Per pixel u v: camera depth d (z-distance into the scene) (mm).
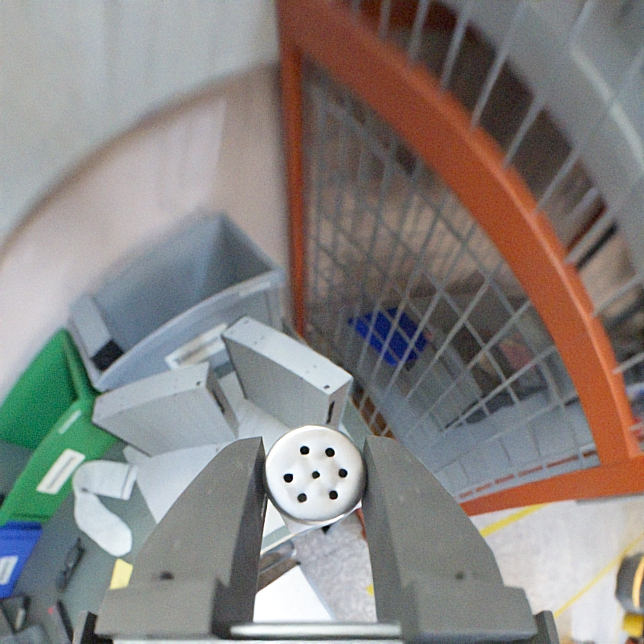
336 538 1039
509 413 340
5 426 136
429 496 60
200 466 300
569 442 340
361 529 1026
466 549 54
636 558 858
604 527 935
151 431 211
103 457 274
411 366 320
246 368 178
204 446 288
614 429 58
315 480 73
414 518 57
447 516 58
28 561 320
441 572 52
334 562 1074
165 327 120
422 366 274
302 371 151
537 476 407
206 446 289
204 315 127
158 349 149
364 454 75
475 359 125
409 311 247
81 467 248
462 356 195
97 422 151
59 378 145
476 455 395
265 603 407
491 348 179
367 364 325
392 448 67
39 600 353
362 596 1128
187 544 56
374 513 70
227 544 55
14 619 363
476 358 123
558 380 230
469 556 53
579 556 1030
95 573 346
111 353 120
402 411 368
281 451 67
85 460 250
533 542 1021
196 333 153
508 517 981
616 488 82
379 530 66
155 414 178
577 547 1010
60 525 306
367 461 72
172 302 139
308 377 154
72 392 186
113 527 314
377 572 72
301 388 173
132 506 313
